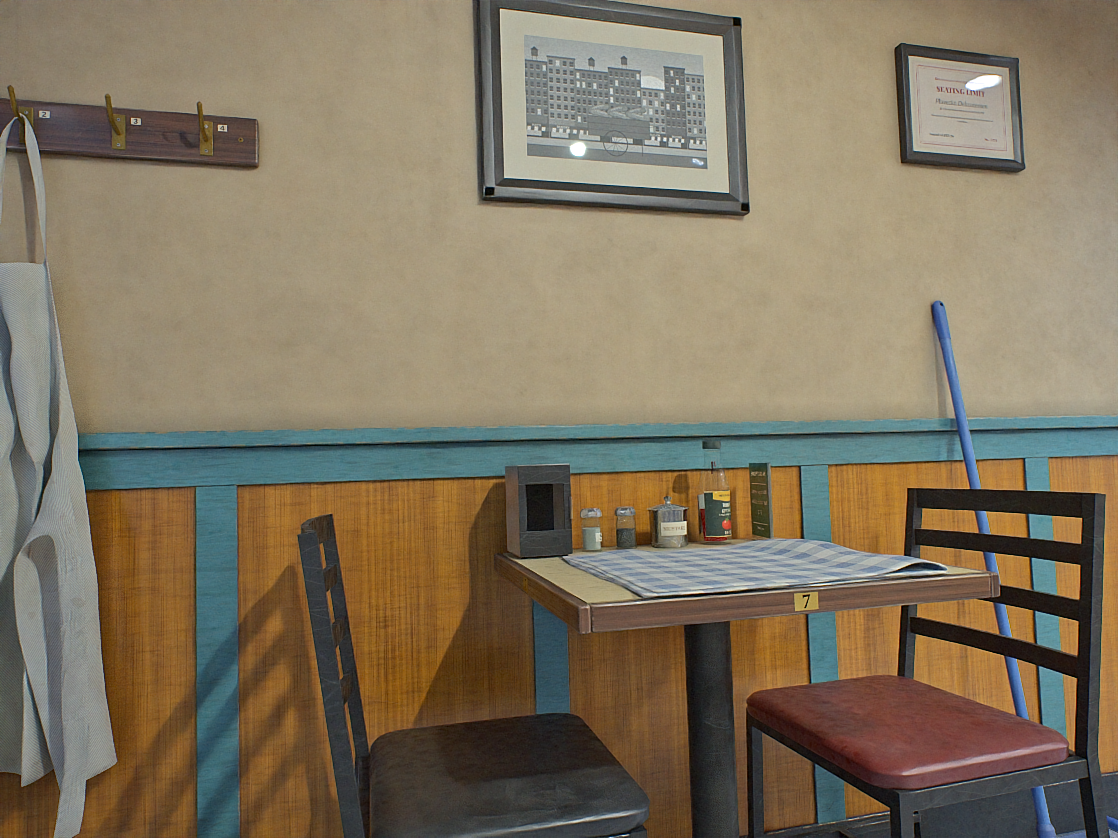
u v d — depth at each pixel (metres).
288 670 1.428
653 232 1.687
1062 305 1.970
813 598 0.997
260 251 1.473
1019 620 1.860
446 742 1.251
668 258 1.693
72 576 1.228
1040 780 1.177
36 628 1.246
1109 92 2.057
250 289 1.464
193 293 1.437
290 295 1.482
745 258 1.742
